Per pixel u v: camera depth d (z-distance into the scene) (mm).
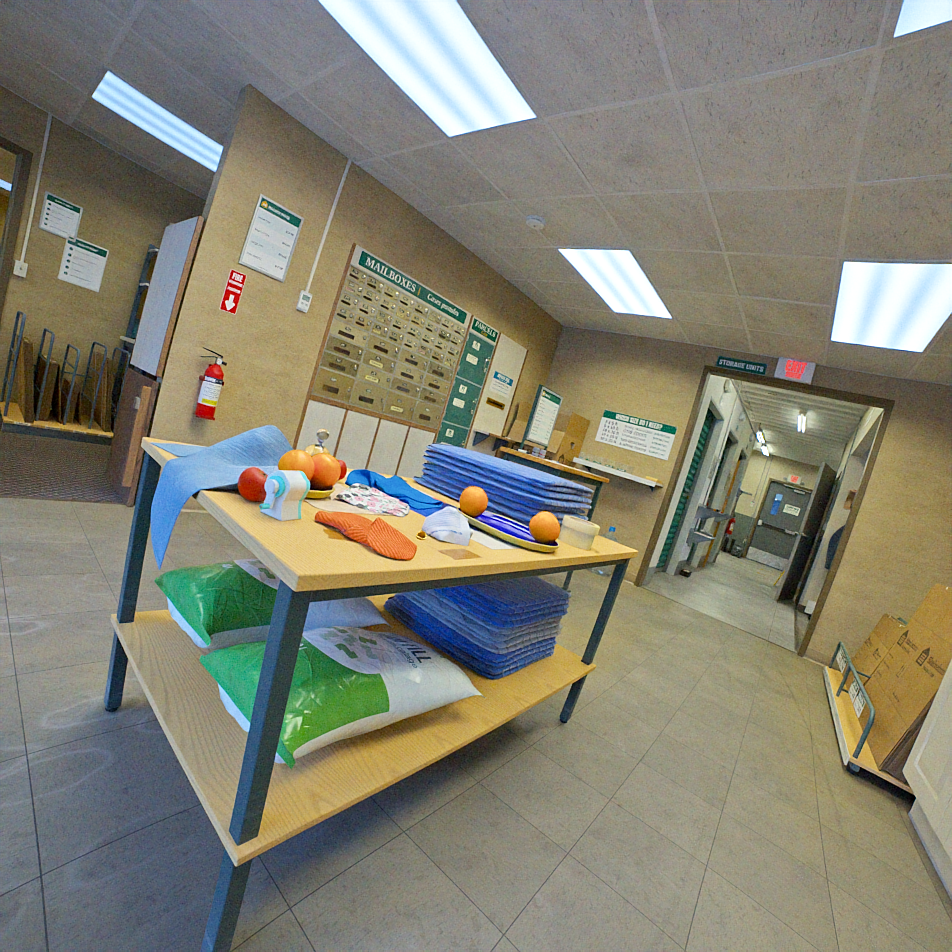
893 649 2387
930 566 3113
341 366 3465
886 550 3284
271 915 743
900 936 1096
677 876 1082
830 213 1903
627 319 4327
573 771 1416
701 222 2341
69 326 3631
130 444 2314
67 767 879
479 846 1027
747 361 4043
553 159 2216
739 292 2987
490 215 3062
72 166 3343
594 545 1473
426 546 865
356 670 862
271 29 1800
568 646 2476
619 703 1973
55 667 1124
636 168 2080
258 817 627
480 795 1202
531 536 1246
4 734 904
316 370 3077
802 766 1799
